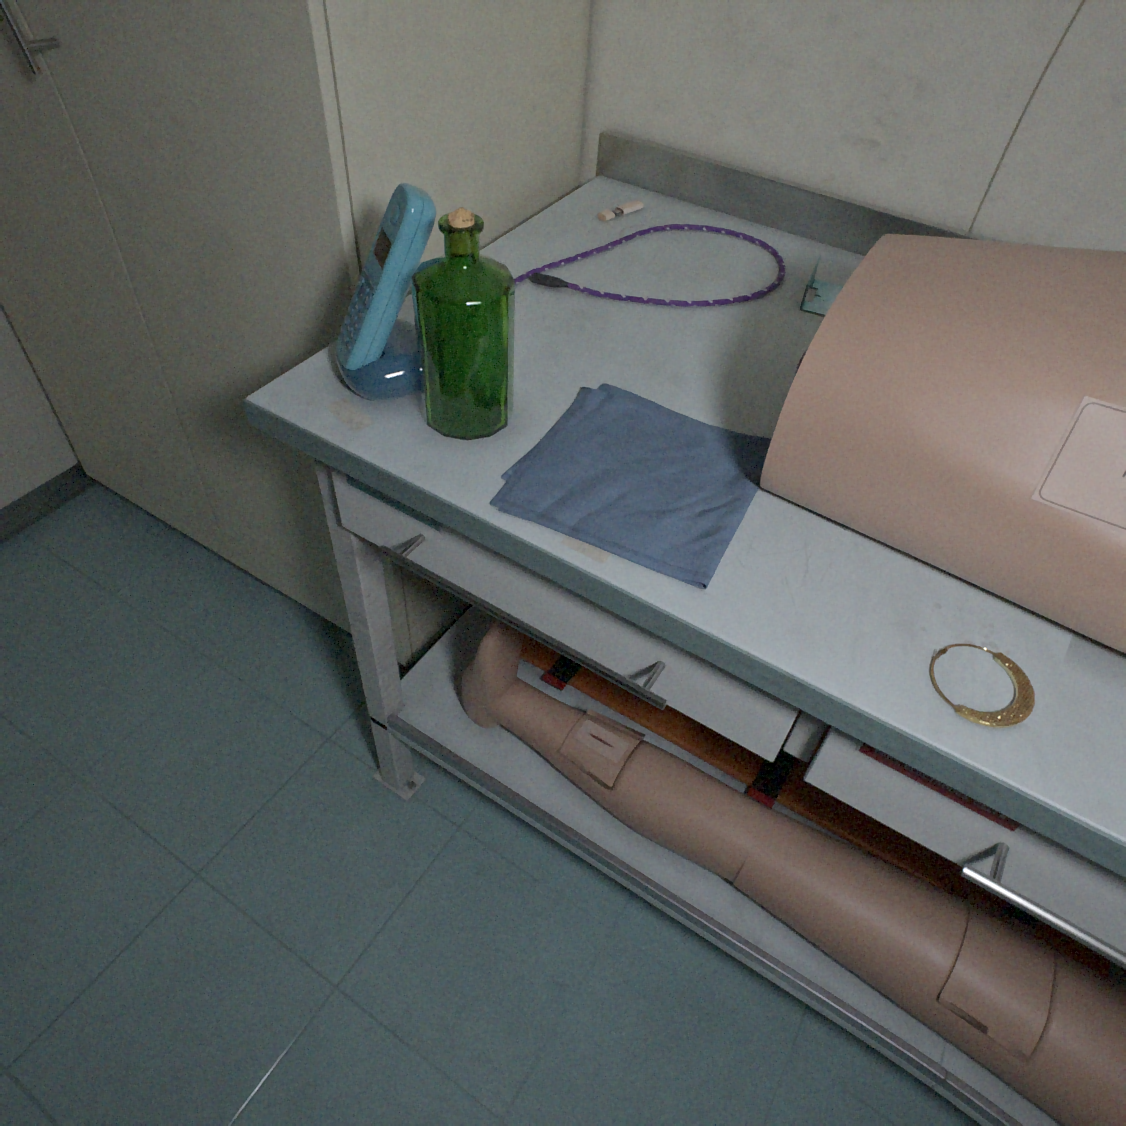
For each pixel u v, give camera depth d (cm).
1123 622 56.2
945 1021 91.2
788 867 98.5
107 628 160.4
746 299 95.9
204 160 92.1
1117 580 54.5
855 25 92.5
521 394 81.7
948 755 55.5
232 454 132.4
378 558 99.8
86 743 143.2
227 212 95.5
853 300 63.3
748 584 65.4
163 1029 113.8
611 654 75.8
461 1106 109.0
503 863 131.8
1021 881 63.4
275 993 117.4
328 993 117.7
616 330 90.7
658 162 113.2
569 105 112.4
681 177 112.6
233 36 78.7
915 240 70.1
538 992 119.0
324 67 75.8
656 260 102.2
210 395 124.5
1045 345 56.1
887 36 91.5
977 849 63.9
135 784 138.4
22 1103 108.9
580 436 76.8
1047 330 56.9
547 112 108.7
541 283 96.1
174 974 118.5
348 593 102.6
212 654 157.2
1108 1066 84.7
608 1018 117.0
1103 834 52.1
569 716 114.0
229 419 125.8
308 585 147.4
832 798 116.7
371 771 141.8
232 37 78.9
